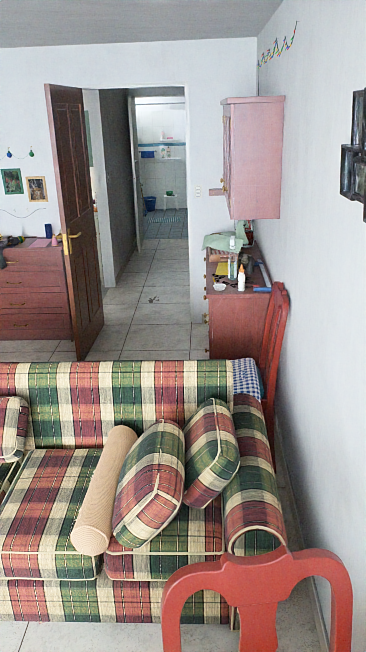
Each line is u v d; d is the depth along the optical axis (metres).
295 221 2.384
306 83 2.080
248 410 2.365
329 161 1.715
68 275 3.851
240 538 1.738
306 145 2.099
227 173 3.176
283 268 2.779
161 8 2.722
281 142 2.719
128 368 2.370
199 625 2.021
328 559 1.075
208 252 3.865
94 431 2.432
